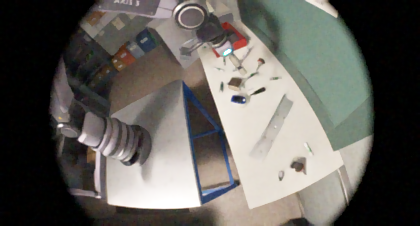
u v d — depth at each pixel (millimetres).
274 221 954
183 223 1192
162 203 446
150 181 500
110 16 2031
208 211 1189
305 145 370
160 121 607
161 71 2333
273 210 1007
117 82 2869
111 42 2593
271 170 388
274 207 1017
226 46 253
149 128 614
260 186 379
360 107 180
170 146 537
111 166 607
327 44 220
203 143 1520
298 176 350
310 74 351
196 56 2079
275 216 974
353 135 220
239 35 646
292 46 380
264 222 981
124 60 2844
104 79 3076
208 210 1193
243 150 445
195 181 449
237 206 1133
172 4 151
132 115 697
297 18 273
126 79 2731
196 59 2119
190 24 186
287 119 435
